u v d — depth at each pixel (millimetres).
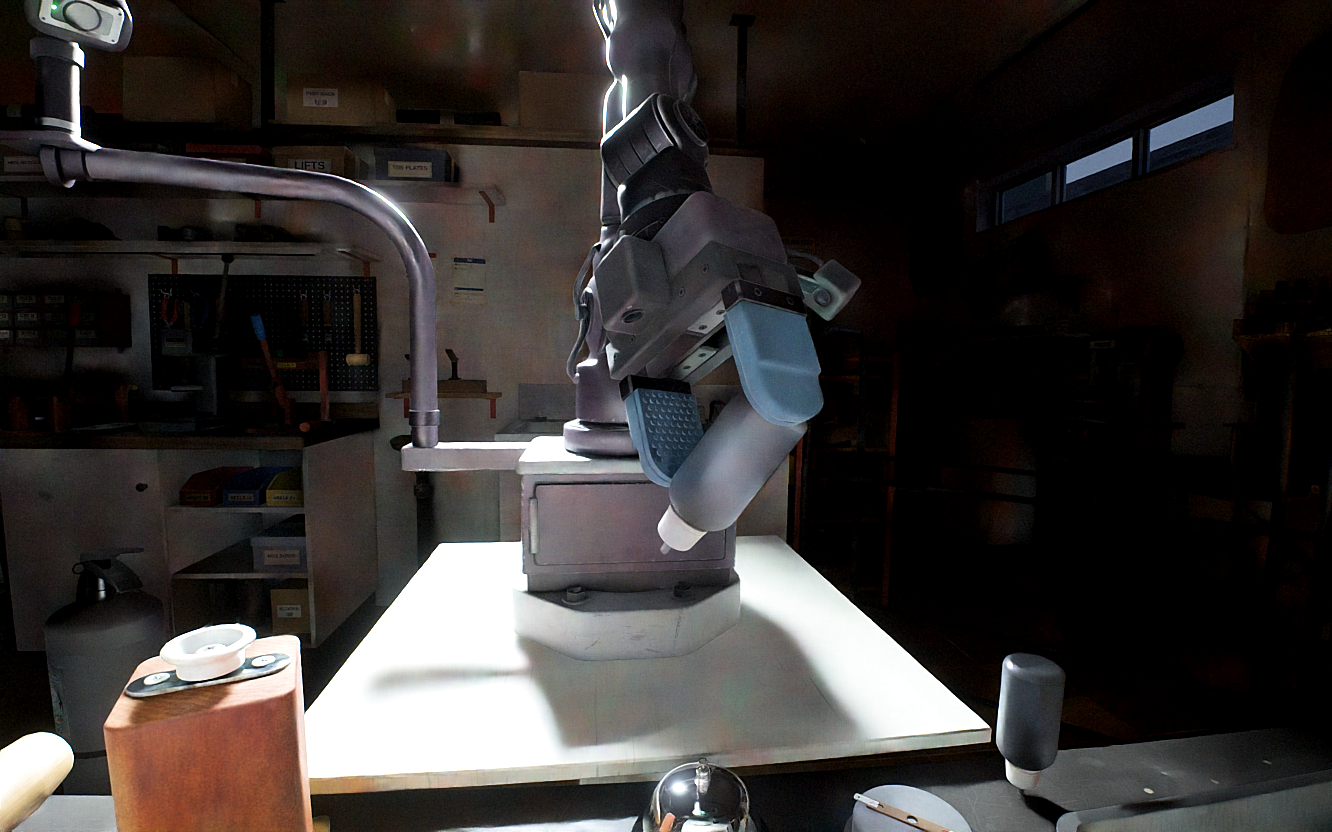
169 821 237
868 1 2533
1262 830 325
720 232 262
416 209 2587
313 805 370
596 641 517
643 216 292
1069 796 383
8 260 2435
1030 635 2472
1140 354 2828
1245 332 2431
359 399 2629
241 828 250
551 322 2683
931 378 5259
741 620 607
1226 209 2654
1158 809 317
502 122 3920
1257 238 2517
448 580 706
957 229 4837
